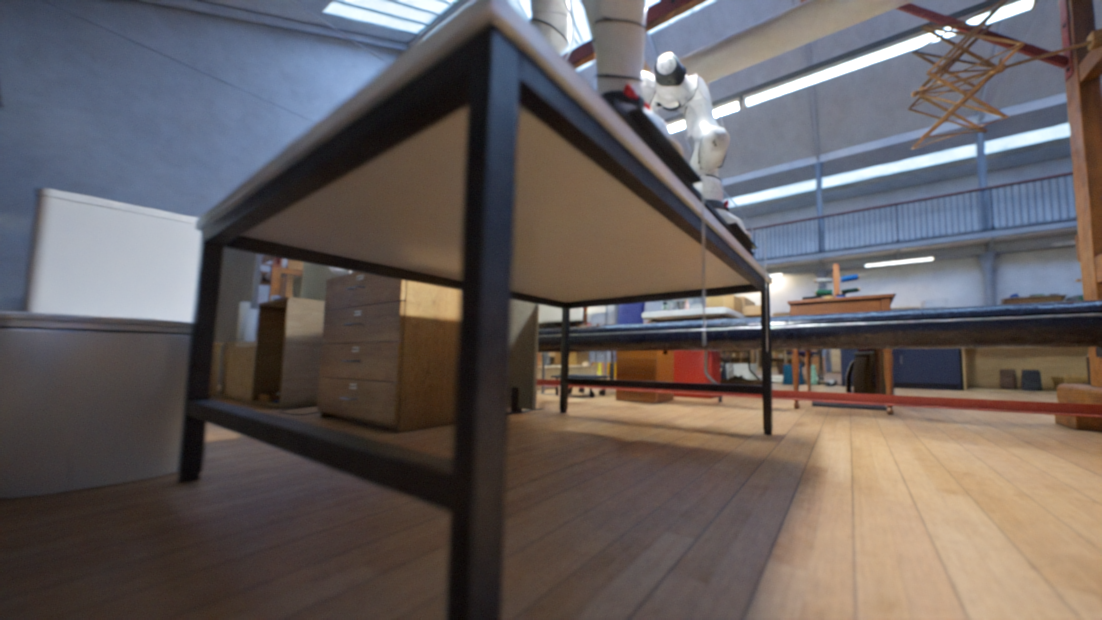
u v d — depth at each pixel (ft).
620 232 3.340
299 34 30.005
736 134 35.446
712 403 9.098
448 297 5.992
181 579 1.777
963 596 1.683
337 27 30.840
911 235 39.396
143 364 3.087
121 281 3.893
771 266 35.780
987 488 3.118
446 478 1.208
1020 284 28.079
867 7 6.494
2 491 2.775
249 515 2.500
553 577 1.811
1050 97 27.132
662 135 2.252
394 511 2.580
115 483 3.109
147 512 2.539
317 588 1.714
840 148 34.063
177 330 3.259
